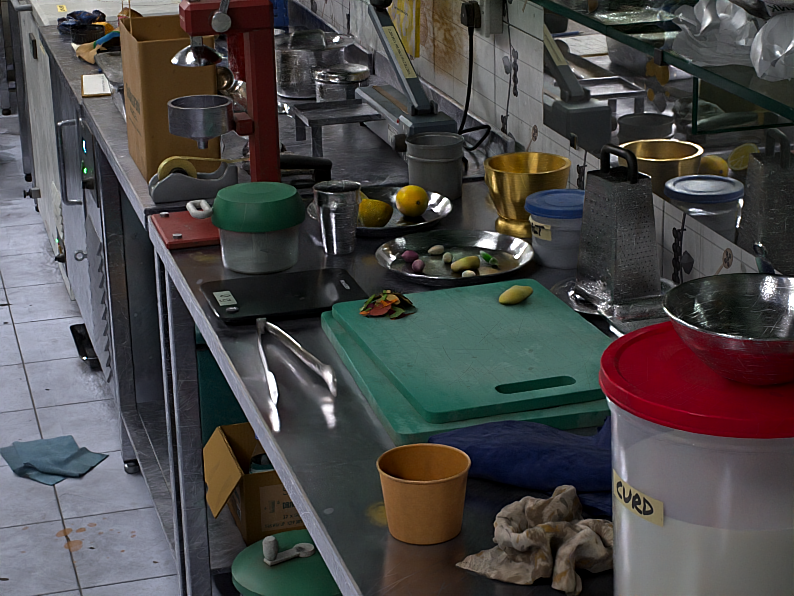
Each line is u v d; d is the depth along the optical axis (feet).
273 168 9.518
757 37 4.560
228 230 8.792
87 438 14.241
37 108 18.492
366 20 12.750
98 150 12.746
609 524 5.943
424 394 7.059
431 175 9.994
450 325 7.802
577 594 5.720
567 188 10.003
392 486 6.034
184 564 10.886
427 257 9.069
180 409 10.145
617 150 8.095
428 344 7.587
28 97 19.617
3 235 19.574
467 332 7.714
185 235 9.405
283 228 8.793
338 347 7.794
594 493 6.334
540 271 8.845
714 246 8.241
